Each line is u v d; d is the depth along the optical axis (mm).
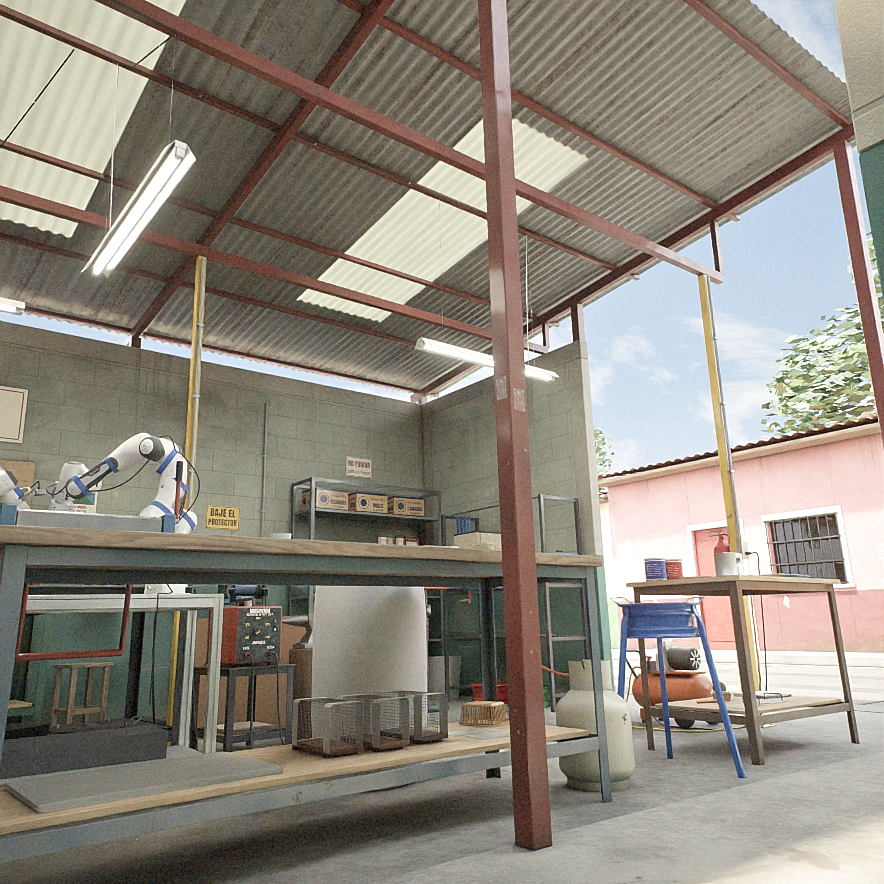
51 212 4364
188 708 3404
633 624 3384
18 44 3833
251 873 2035
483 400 7378
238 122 4419
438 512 7522
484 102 2821
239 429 6811
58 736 3014
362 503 7059
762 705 3688
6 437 5642
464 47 4083
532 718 2251
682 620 3314
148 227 5282
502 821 2481
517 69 4239
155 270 5781
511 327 2560
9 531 1706
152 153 4599
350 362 7613
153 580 2513
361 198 5169
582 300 6552
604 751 2756
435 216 5457
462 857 2109
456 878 1937
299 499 7036
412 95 4349
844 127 4914
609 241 5971
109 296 6045
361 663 3077
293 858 2152
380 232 5557
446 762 2326
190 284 5933
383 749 2439
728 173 5301
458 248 5866
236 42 3910
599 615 5899
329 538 7146
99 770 2166
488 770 3196
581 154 4956
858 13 932
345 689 3064
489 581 3388
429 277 6226
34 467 5707
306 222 5385
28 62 3944
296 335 6948
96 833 1717
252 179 4693
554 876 1935
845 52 937
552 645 6243
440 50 4032
